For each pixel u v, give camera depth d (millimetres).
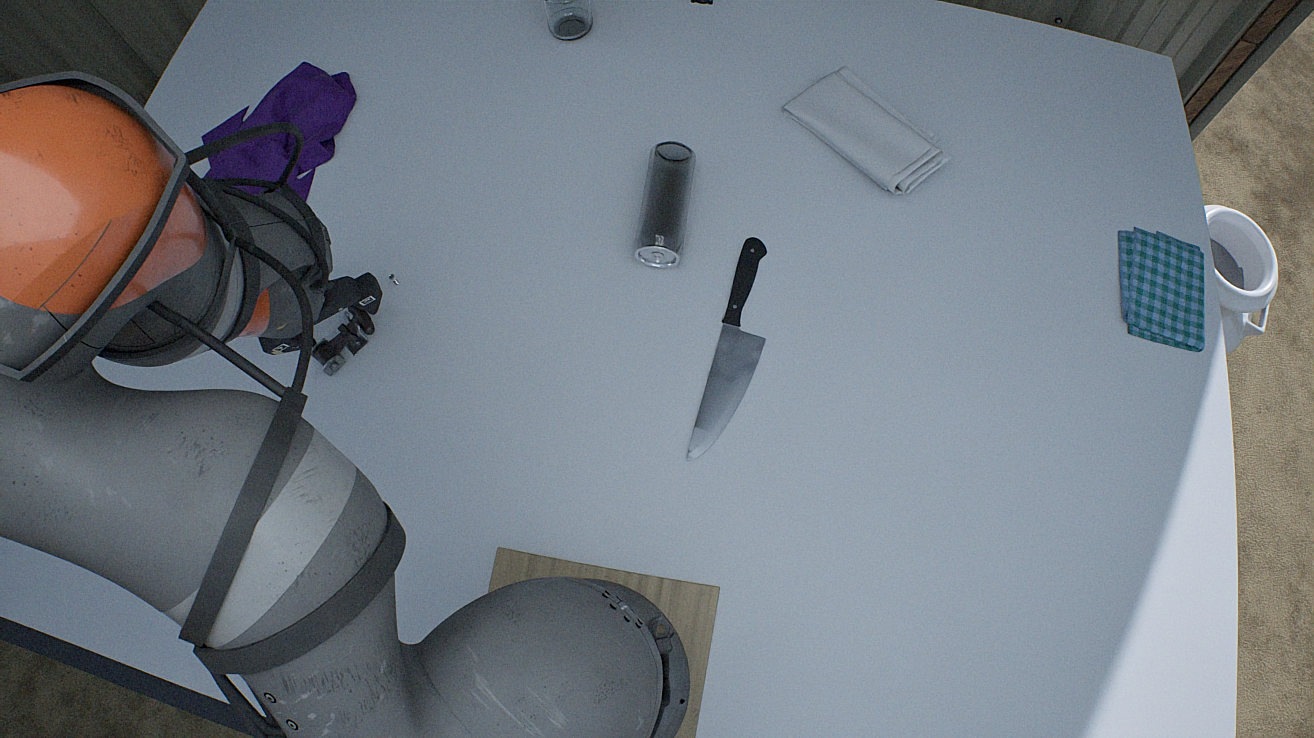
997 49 1131
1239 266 1313
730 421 922
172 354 461
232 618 319
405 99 1117
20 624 838
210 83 1159
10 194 244
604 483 899
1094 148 1060
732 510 884
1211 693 775
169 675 815
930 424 914
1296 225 1937
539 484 900
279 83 1143
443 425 929
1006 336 952
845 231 1011
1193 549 841
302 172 1074
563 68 1126
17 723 1512
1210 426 898
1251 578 1577
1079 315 961
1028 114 1082
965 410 919
